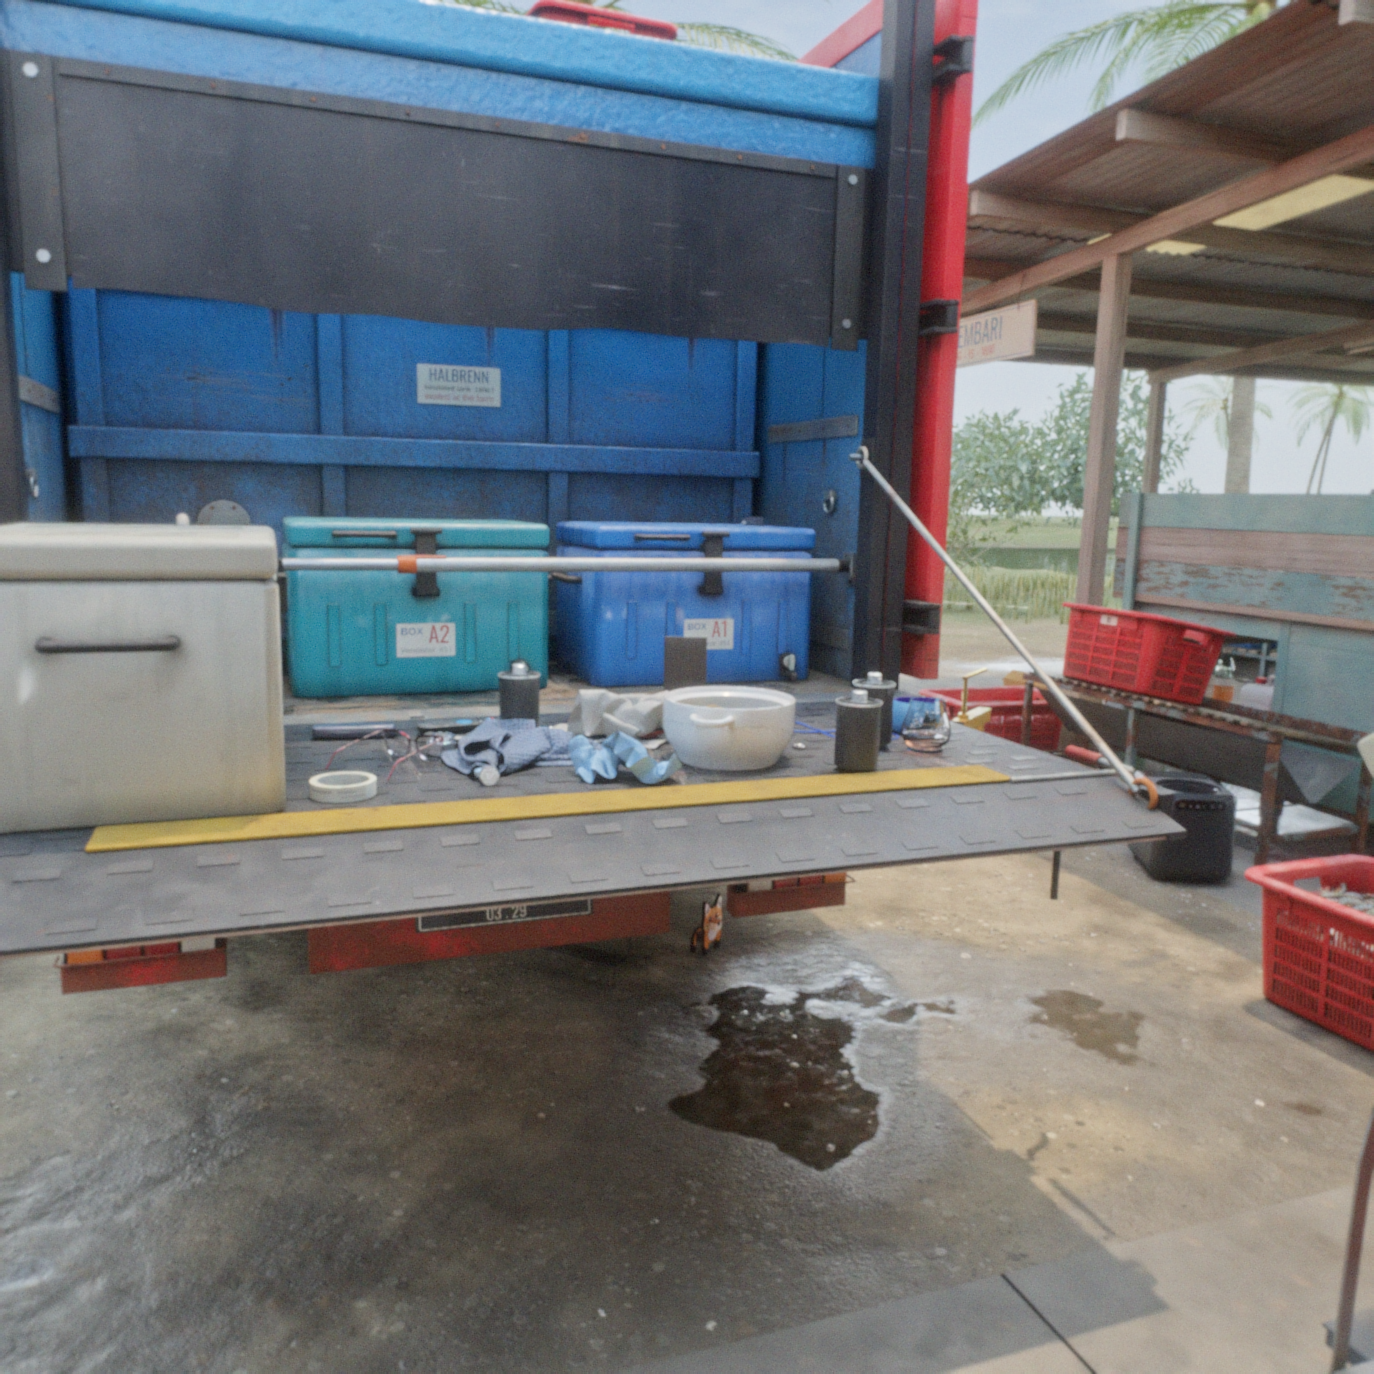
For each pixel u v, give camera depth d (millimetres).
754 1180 2006
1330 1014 2623
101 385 2726
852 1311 1686
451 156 2305
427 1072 2354
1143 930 3241
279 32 2175
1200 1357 1611
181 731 1528
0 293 2012
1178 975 2933
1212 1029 2632
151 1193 1930
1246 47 3549
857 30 2730
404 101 2284
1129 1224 1907
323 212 2240
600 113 2420
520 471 3116
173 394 2791
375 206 2272
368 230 2275
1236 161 4534
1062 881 3651
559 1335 1625
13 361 2066
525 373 3077
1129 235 4988
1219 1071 2435
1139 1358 1606
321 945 2447
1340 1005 2586
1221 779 4489
